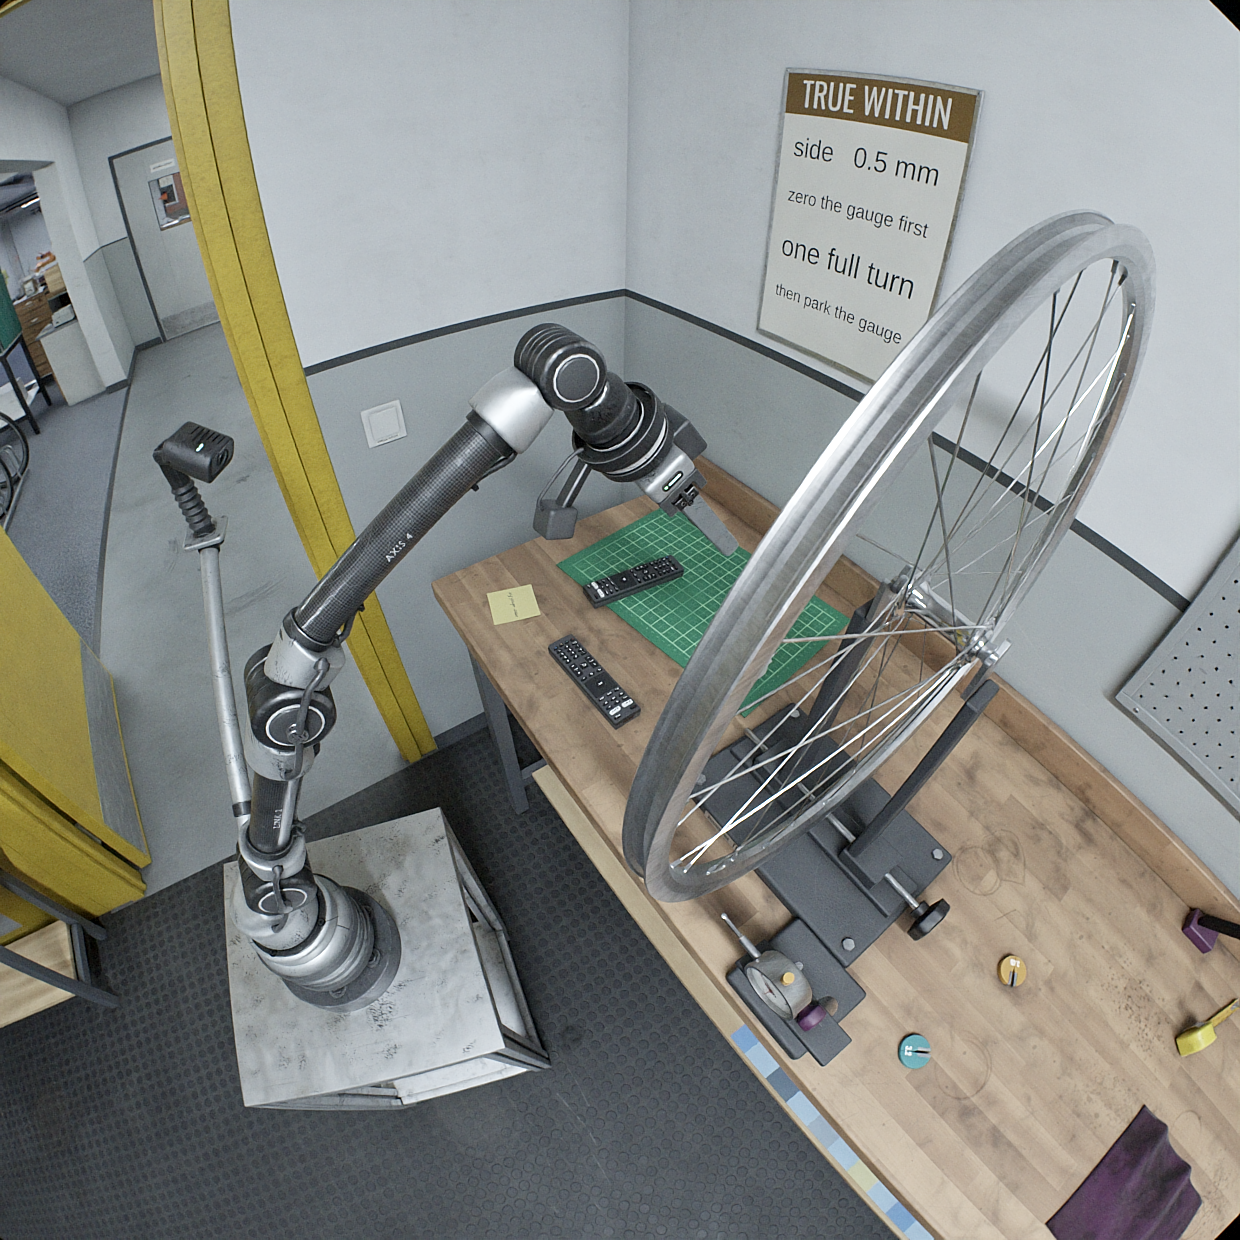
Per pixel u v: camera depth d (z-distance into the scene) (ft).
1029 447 2.117
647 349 4.036
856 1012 1.863
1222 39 0.578
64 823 3.866
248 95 1.921
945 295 2.125
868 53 1.750
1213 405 1.386
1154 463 1.674
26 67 4.867
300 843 1.676
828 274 2.534
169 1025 3.846
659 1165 3.431
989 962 1.936
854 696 2.894
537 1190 3.287
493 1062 3.608
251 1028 2.097
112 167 12.047
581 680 2.887
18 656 4.074
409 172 2.644
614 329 4.102
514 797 5.243
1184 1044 1.452
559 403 1.122
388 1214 3.053
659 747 0.896
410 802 5.600
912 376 0.639
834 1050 1.382
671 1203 3.218
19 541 8.850
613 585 3.334
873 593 3.170
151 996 3.995
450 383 3.656
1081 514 2.027
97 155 11.456
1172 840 1.975
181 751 5.863
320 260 2.697
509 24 2.310
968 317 0.628
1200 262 1.200
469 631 3.199
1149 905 1.983
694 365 3.708
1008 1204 1.254
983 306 0.628
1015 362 2.006
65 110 9.538
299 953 1.847
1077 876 2.141
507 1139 3.558
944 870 2.233
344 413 3.355
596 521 3.876
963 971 1.926
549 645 3.051
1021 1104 1.521
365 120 2.327
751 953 1.476
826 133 2.121
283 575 7.937
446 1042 2.152
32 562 8.352
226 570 8.037
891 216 2.109
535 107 2.734
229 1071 3.672
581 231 3.446
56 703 4.510
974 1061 1.674
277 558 8.205
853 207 2.233
